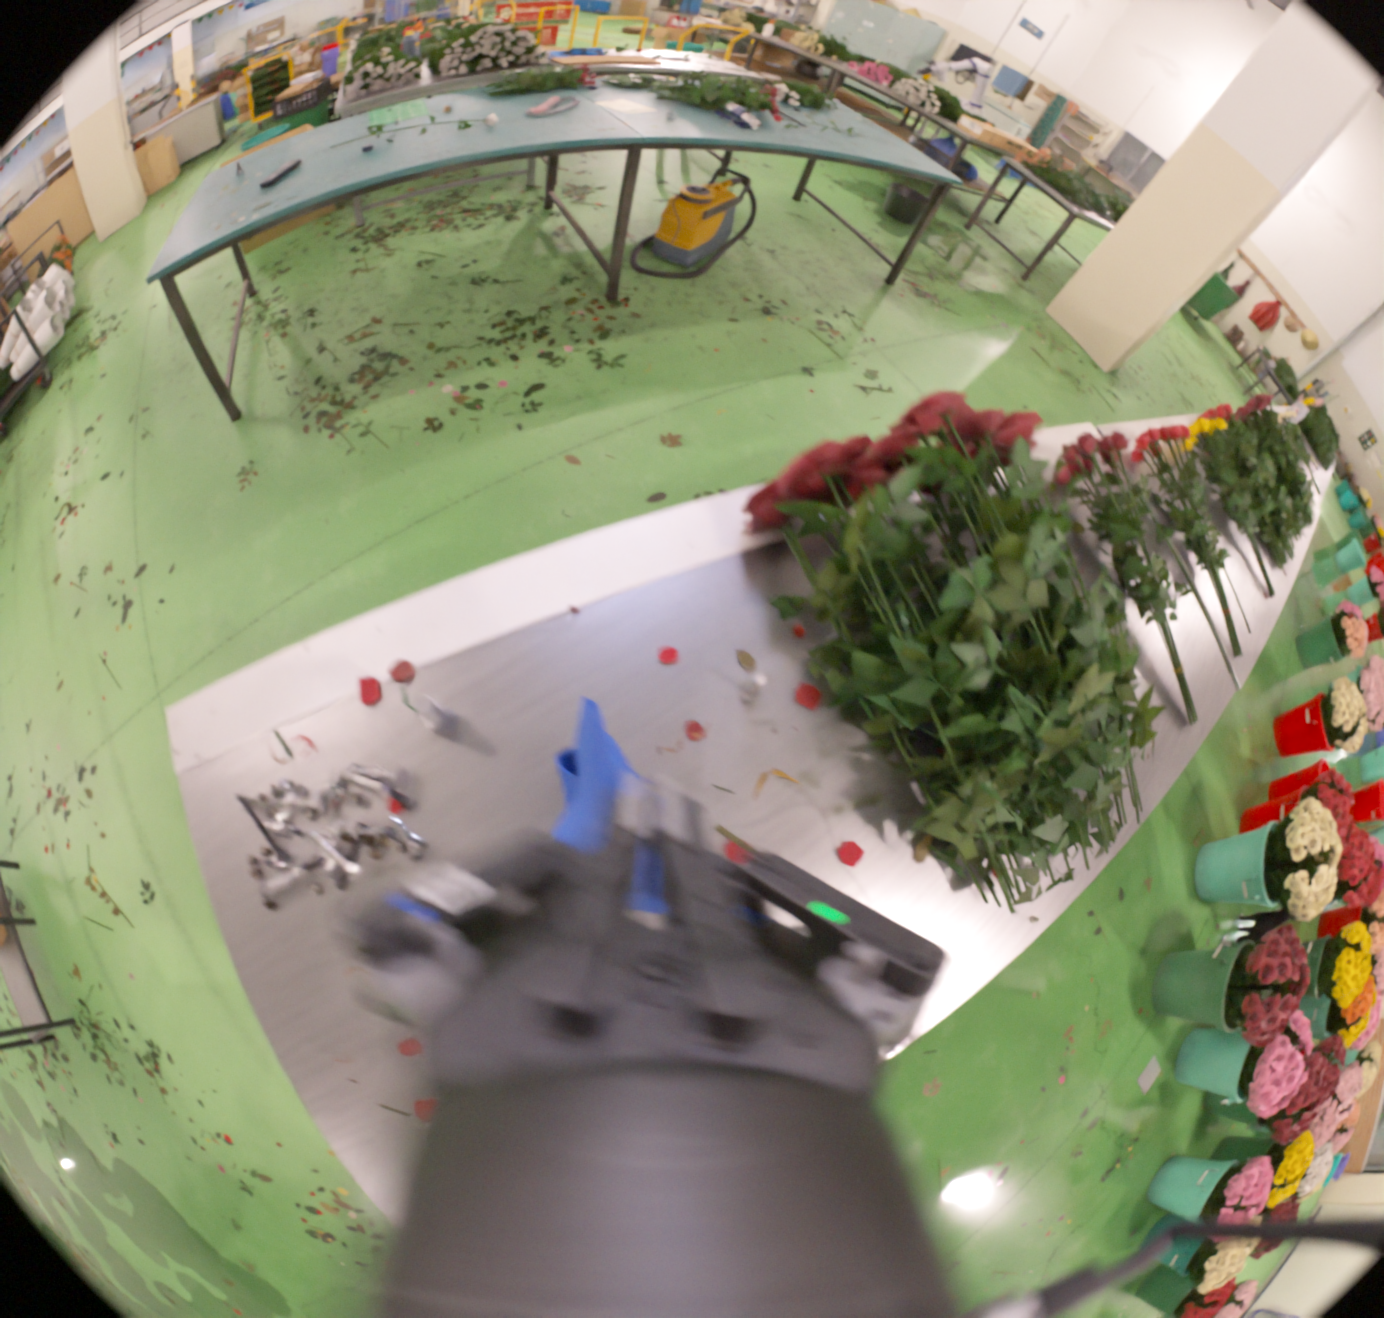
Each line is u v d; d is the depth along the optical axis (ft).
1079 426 3.307
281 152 3.124
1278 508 3.888
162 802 3.302
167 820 3.273
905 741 2.043
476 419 5.318
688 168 8.480
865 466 2.027
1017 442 1.817
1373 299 8.660
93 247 4.642
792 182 9.174
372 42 4.739
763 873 0.420
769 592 2.192
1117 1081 4.509
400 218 6.330
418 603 1.841
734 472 5.816
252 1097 2.647
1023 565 1.632
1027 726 1.735
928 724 2.175
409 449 5.026
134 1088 2.016
